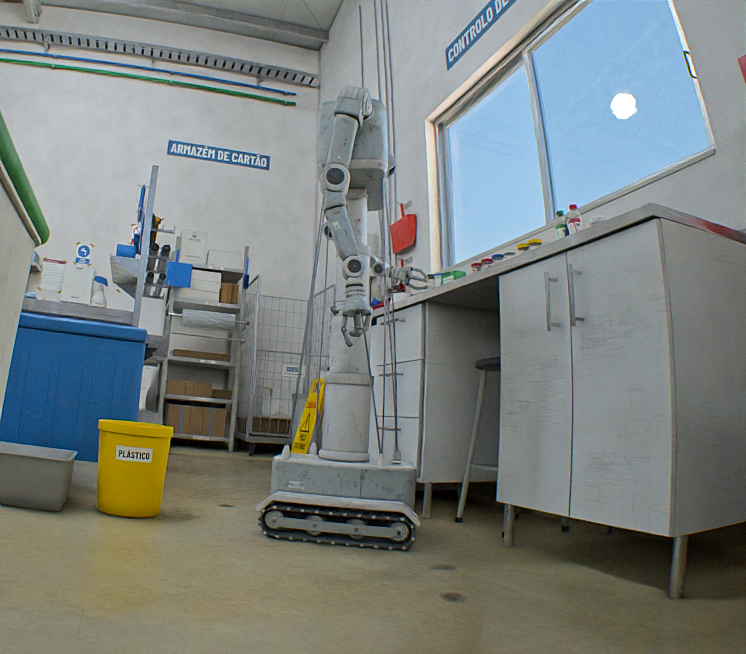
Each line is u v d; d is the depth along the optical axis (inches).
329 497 61.39
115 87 215.80
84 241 199.32
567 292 51.80
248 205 214.24
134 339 80.52
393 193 148.28
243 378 182.32
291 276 210.76
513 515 56.82
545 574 44.06
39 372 76.92
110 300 196.20
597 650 26.46
